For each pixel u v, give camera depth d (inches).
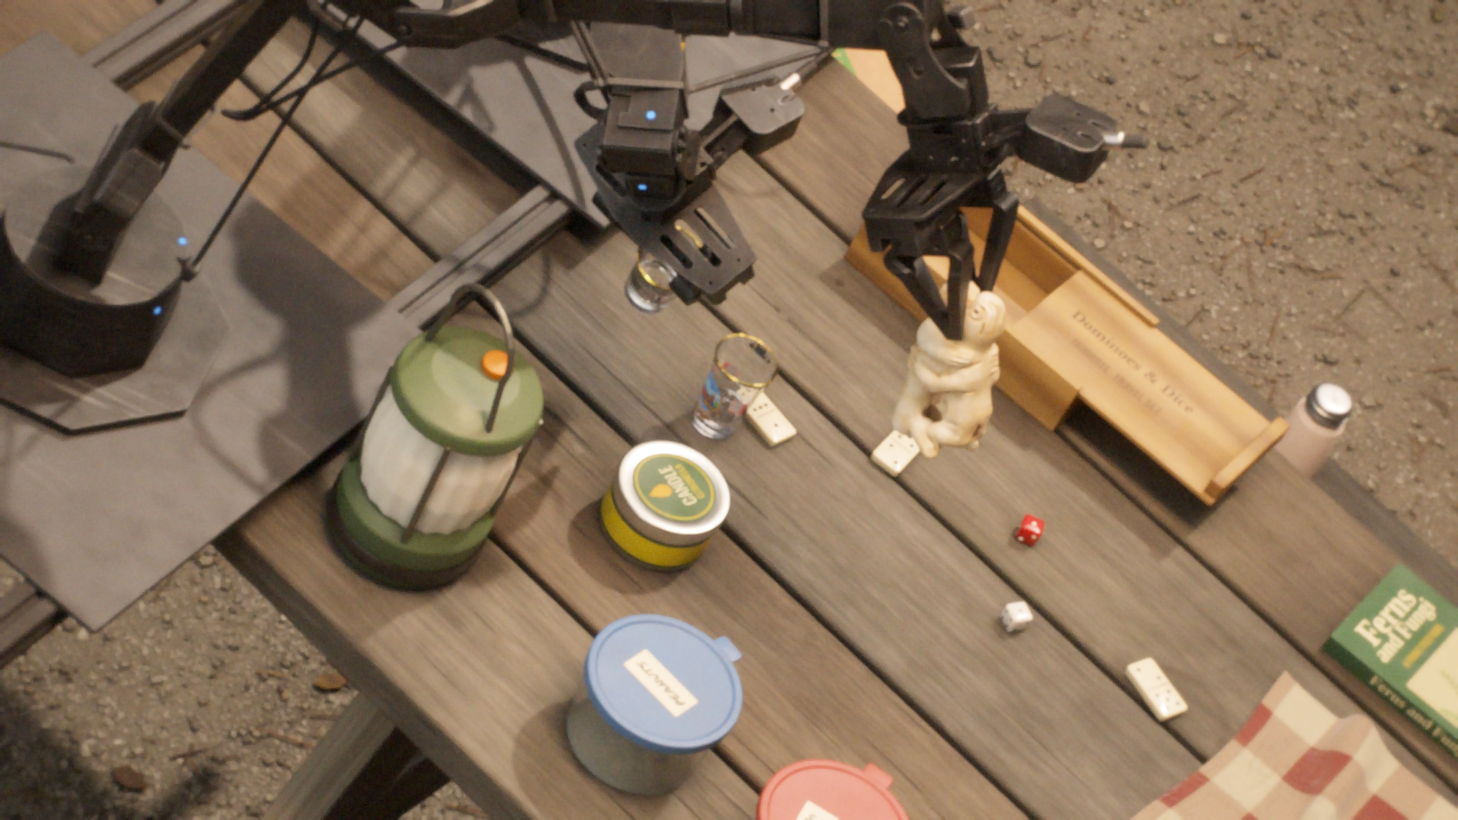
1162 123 178.32
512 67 119.51
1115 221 173.00
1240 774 113.64
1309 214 177.90
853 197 123.34
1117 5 182.54
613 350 115.60
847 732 109.54
